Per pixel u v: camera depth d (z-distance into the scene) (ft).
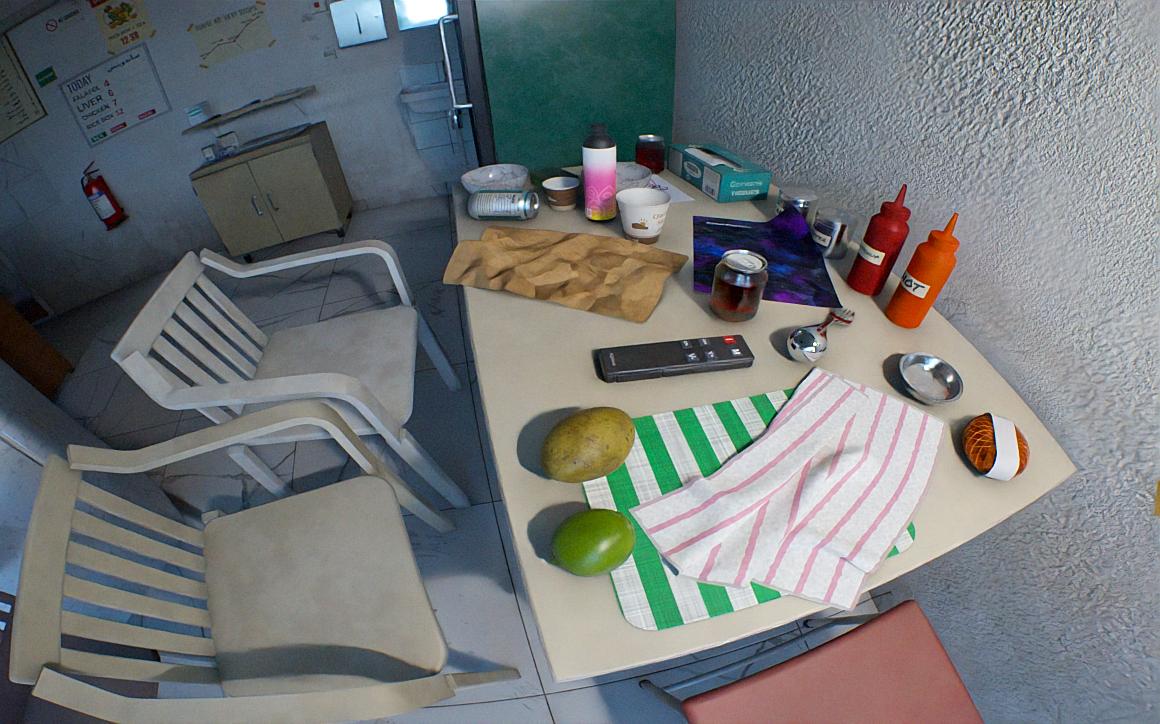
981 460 1.319
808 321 1.982
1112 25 0.558
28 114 3.646
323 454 4.387
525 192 2.555
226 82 5.204
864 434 1.531
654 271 2.144
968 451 1.384
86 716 1.206
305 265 7.097
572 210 2.783
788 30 2.191
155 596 3.096
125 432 4.610
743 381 1.747
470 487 4.115
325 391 2.274
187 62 4.559
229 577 2.123
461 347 5.402
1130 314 1.022
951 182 1.715
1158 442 0.956
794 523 1.282
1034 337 1.540
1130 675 0.862
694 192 2.962
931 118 1.628
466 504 3.903
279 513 2.458
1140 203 0.834
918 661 1.557
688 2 3.005
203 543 2.260
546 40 3.128
